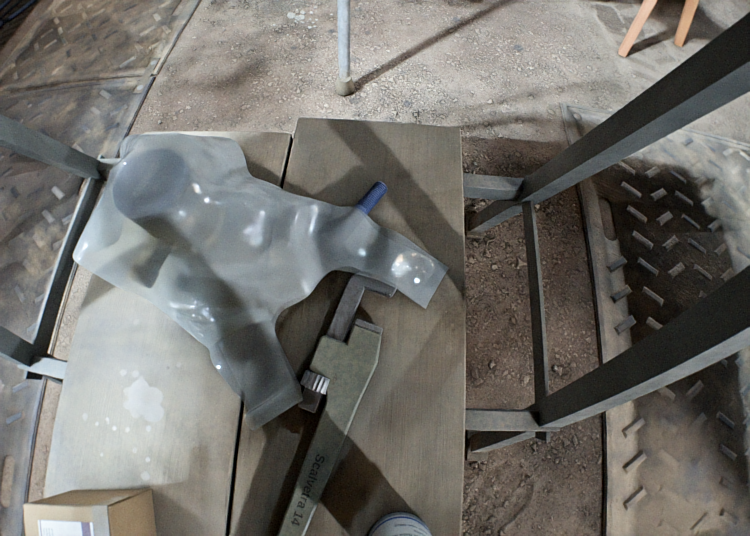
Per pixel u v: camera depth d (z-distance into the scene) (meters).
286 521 0.290
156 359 0.358
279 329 0.373
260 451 0.330
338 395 0.330
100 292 0.383
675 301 0.740
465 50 1.016
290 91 0.943
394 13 1.078
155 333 0.368
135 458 0.321
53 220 0.793
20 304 0.713
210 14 1.087
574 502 0.601
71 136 0.892
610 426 0.644
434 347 0.369
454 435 0.338
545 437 0.378
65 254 0.454
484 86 0.962
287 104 0.925
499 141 0.891
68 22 1.113
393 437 0.337
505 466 0.628
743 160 0.906
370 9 1.085
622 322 0.721
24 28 1.133
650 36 1.107
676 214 0.824
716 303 0.169
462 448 0.334
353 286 0.372
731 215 0.830
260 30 1.045
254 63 0.987
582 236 0.799
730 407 0.651
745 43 0.141
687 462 0.614
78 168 0.452
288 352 0.364
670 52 1.079
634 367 0.235
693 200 0.842
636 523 0.577
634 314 0.729
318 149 0.454
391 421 0.342
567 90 0.970
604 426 0.647
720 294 0.167
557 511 0.596
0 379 0.648
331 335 0.354
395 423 0.342
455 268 0.399
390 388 0.354
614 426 0.647
